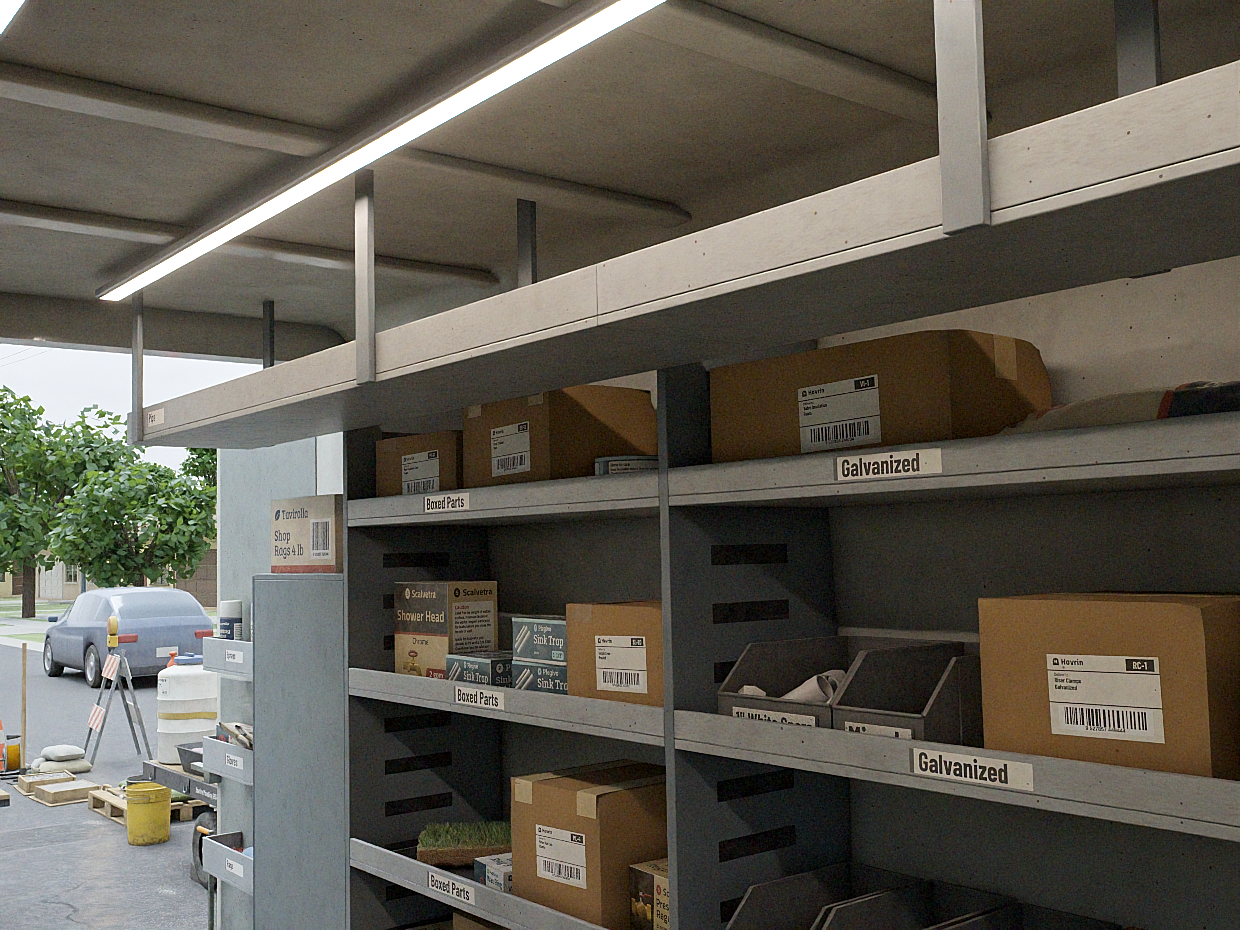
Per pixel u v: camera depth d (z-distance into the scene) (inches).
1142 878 62.38
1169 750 48.35
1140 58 47.24
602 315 54.93
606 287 54.73
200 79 59.61
